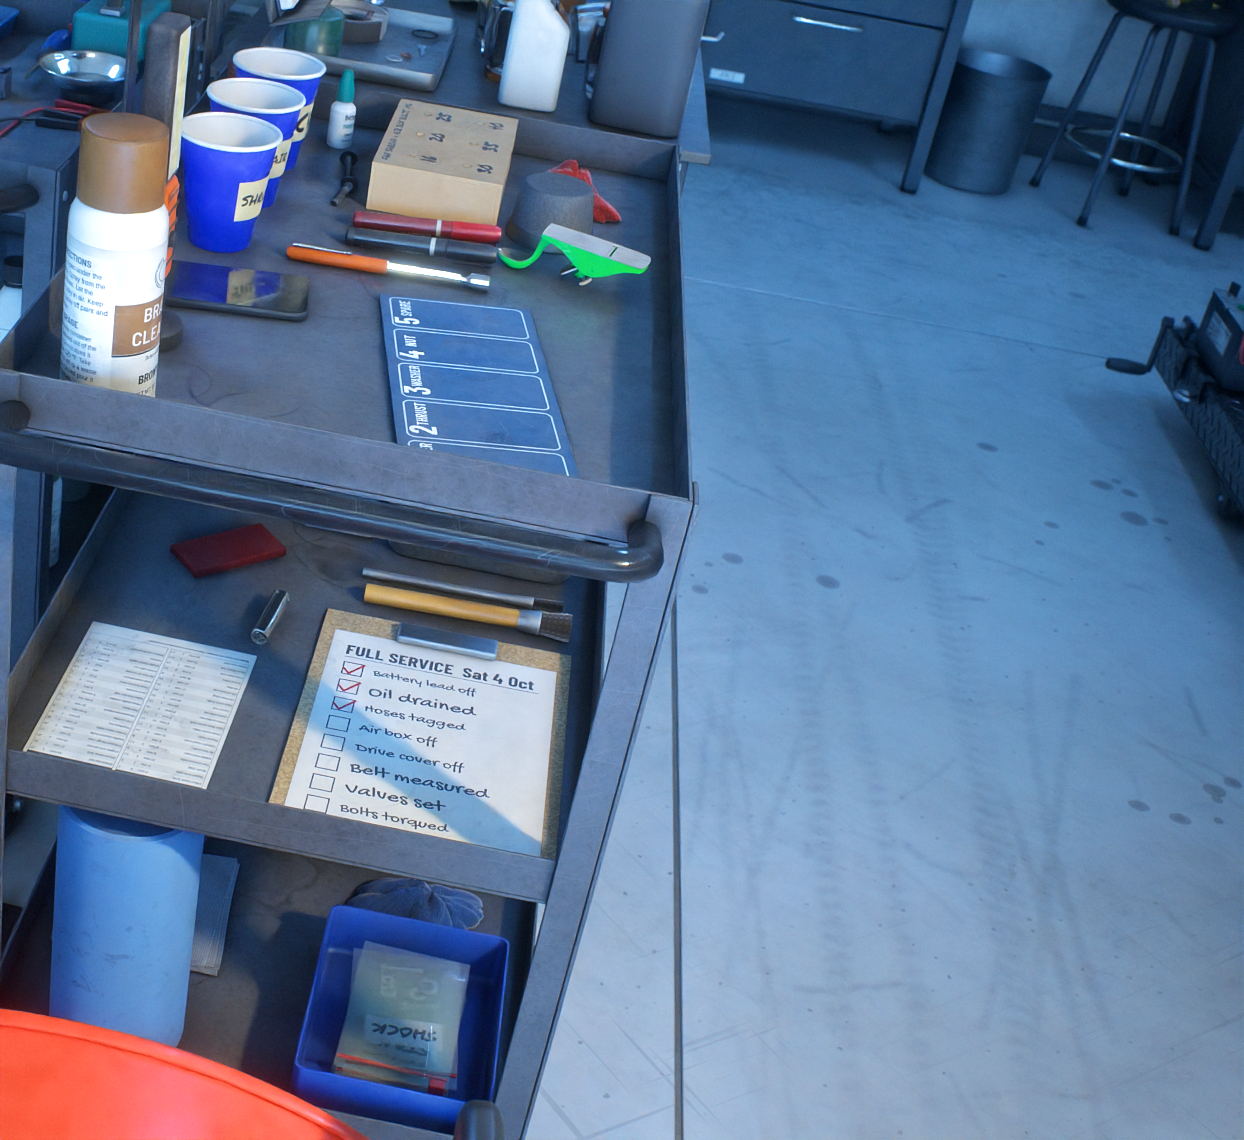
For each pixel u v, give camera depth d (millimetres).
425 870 1262
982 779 2310
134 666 1437
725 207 4188
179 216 1483
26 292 1603
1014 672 2552
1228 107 4480
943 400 3373
